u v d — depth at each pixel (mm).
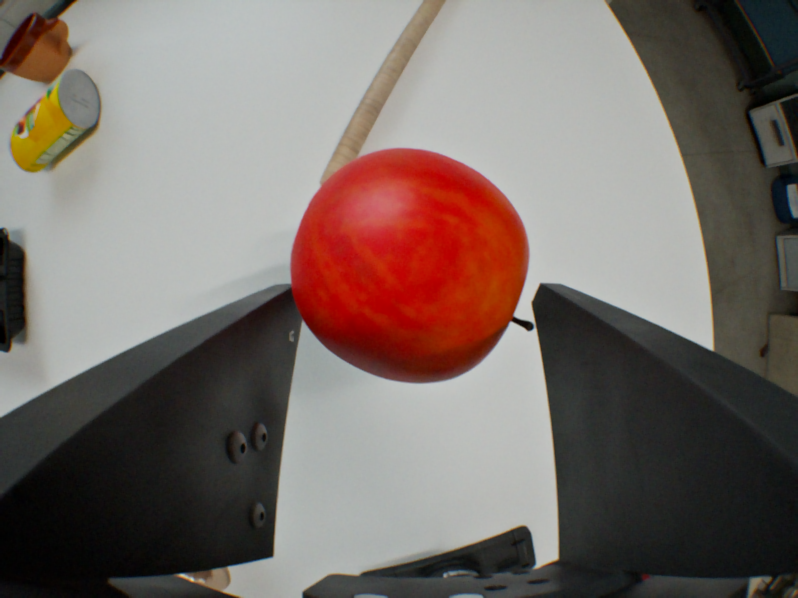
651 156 269
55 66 199
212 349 52
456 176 68
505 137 262
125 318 257
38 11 175
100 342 257
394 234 63
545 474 291
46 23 129
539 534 299
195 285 259
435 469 283
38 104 157
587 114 263
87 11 208
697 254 281
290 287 90
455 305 64
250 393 65
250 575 288
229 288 261
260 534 60
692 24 935
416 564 286
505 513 293
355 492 282
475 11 248
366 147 257
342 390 273
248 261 260
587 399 61
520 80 257
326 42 246
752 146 1012
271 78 246
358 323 67
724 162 1009
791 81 628
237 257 259
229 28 237
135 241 252
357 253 65
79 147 236
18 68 141
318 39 245
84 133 235
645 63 953
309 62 247
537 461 289
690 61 957
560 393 76
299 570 289
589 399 61
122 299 256
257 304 72
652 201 273
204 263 258
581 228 271
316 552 287
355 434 277
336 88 251
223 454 52
